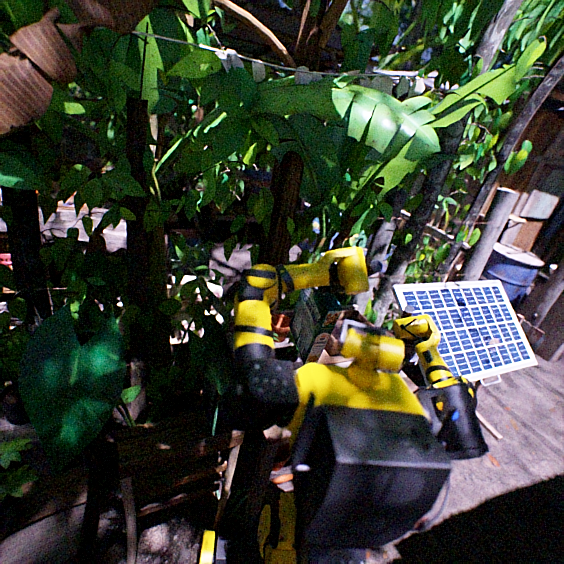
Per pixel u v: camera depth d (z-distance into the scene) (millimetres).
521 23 1954
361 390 691
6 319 1406
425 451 562
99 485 1663
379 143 1007
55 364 1145
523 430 2537
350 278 887
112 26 885
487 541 1795
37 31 822
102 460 1776
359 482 536
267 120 1259
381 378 747
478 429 691
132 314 1576
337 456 522
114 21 885
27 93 834
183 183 6185
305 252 2196
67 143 4131
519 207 4319
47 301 1564
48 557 1116
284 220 1720
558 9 1982
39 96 847
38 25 826
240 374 677
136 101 1231
